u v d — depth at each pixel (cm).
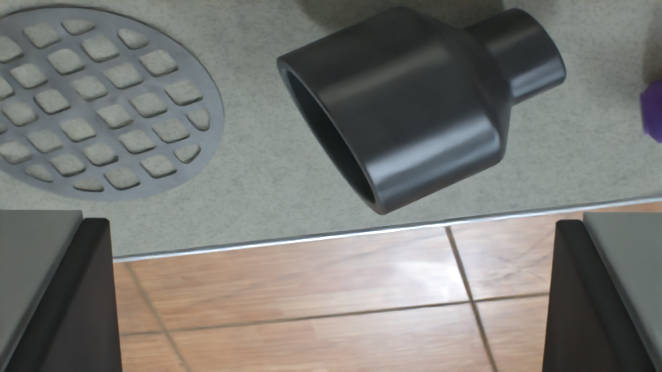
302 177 52.7
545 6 46.0
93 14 47.9
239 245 55.8
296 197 53.5
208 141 51.7
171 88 50.2
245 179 53.1
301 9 47.1
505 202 52.6
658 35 46.4
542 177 51.5
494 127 42.3
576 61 47.5
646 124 46.5
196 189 53.7
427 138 41.7
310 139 51.3
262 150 51.9
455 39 42.5
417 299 166.8
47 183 54.1
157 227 55.4
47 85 50.4
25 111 51.6
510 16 44.3
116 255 56.8
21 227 9.5
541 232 156.9
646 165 50.6
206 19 47.8
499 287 164.0
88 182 54.0
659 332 7.7
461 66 41.6
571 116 49.3
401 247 160.7
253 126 51.1
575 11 46.0
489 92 42.2
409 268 163.1
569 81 48.2
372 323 170.7
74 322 8.5
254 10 47.3
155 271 167.7
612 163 50.7
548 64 43.9
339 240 160.8
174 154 52.3
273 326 172.9
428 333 171.1
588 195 52.0
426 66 41.5
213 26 48.0
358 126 41.2
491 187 52.2
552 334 9.9
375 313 169.4
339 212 53.8
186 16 47.8
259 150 51.9
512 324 168.5
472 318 168.4
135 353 179.5
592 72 47.8
